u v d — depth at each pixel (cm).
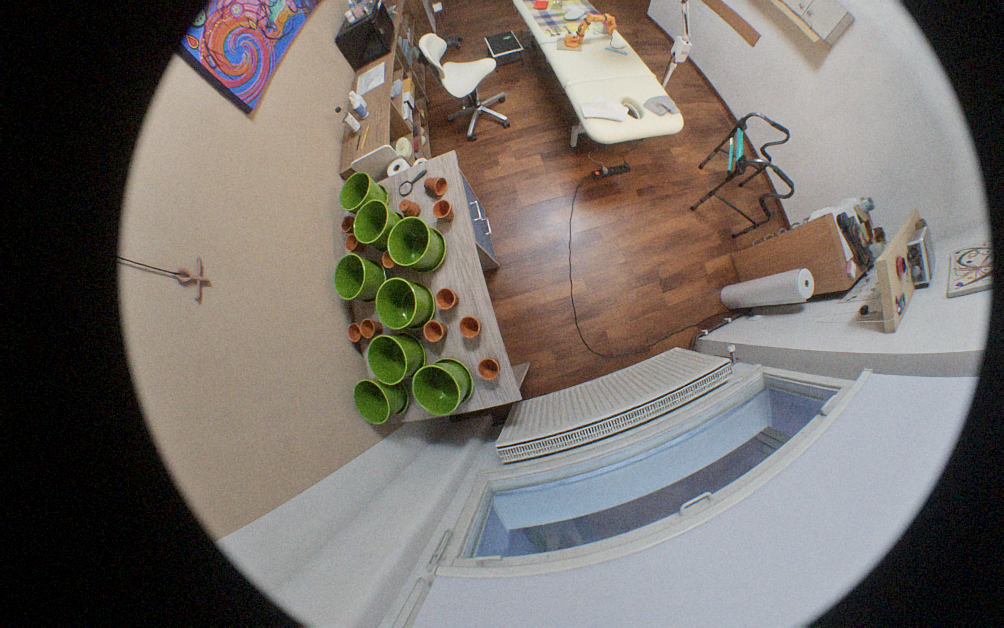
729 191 193.4
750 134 194.1
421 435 116.1
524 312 175.4
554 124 199.6
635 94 130.7
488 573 29.6
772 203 193.4
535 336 172.9
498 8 236.2
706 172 195.6
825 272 96.2
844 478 17.8
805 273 101.5
